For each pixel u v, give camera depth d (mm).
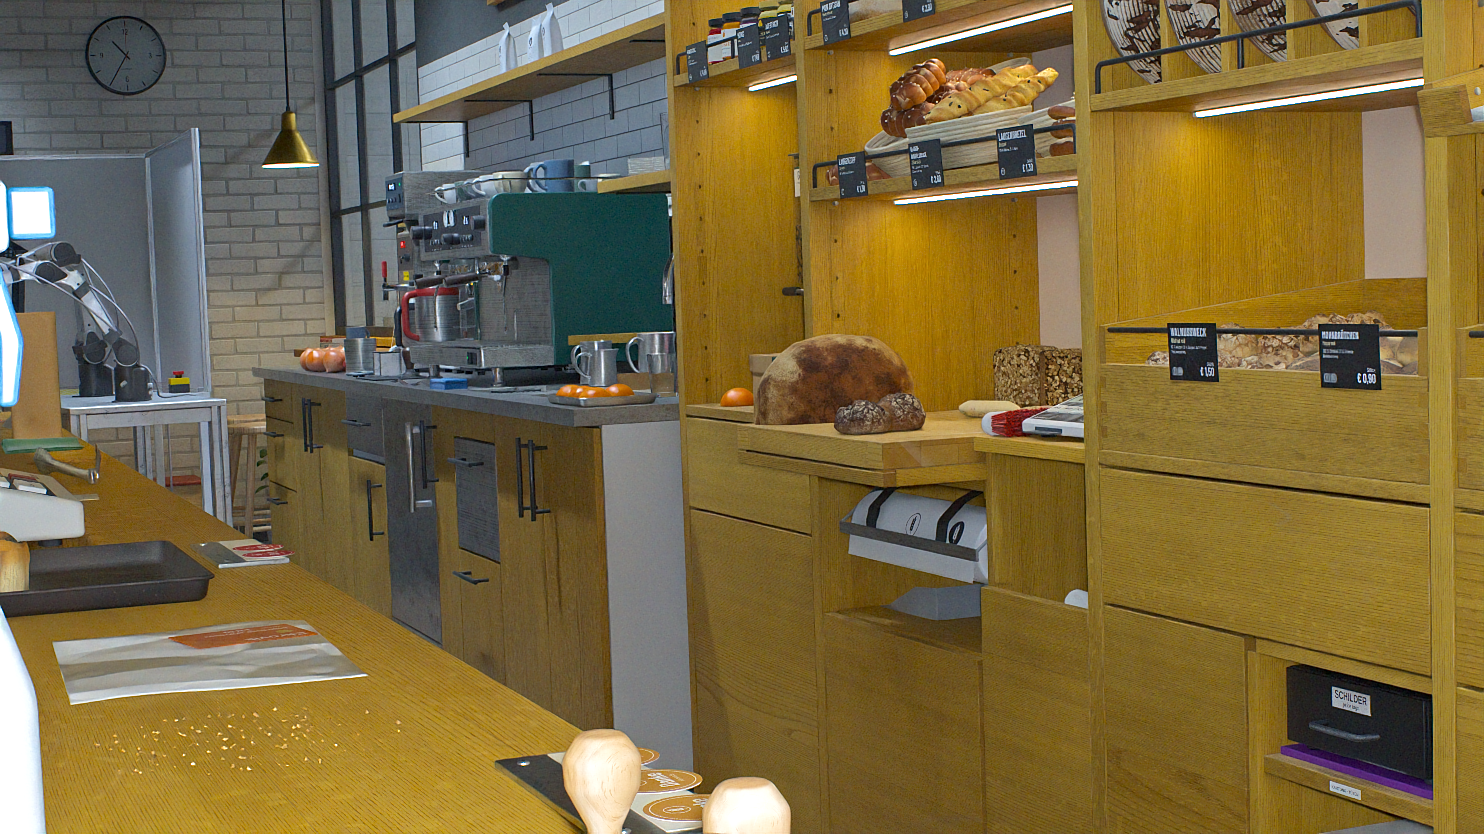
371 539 6107
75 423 5117
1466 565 2195
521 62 6792
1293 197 2959
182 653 1331
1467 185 2198
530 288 5633
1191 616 2669
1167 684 2728
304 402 6949
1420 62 2267
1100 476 2849
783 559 3866
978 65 3791
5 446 3349
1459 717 2218
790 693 3873
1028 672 3060
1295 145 2957
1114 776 2860
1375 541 2329
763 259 4338
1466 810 2215
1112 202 2842
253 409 9865
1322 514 2413
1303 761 2522
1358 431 2351
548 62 5717
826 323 3696
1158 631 2741
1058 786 3000
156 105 9626
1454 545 2214
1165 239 2878
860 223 3713
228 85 9750
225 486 5311
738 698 4112
